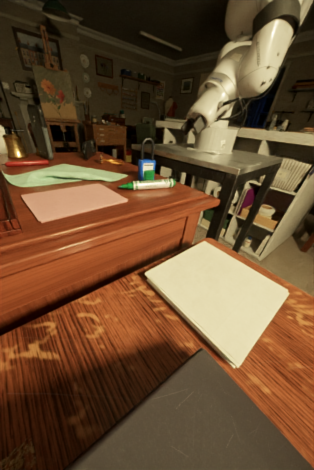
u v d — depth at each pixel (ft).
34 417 0.448
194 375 0.426
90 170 1.481
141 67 15.031
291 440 0.451
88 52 12.497
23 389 0.491
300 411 0.500
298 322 0.737
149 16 9.689
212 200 1.201
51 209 0.814
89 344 0.601
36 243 0.657
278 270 4.575
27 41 9.852
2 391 0.484
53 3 6.977
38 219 0.729
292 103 11.181
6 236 0.636
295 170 3.590
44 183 1.126
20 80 10.449
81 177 1.216
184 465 0.285
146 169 1.332
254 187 4.706
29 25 9.653
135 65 14.683
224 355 0.600
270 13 0.867
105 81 13.961
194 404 0.370
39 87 8.068
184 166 1.698
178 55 14.857
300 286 4.156
